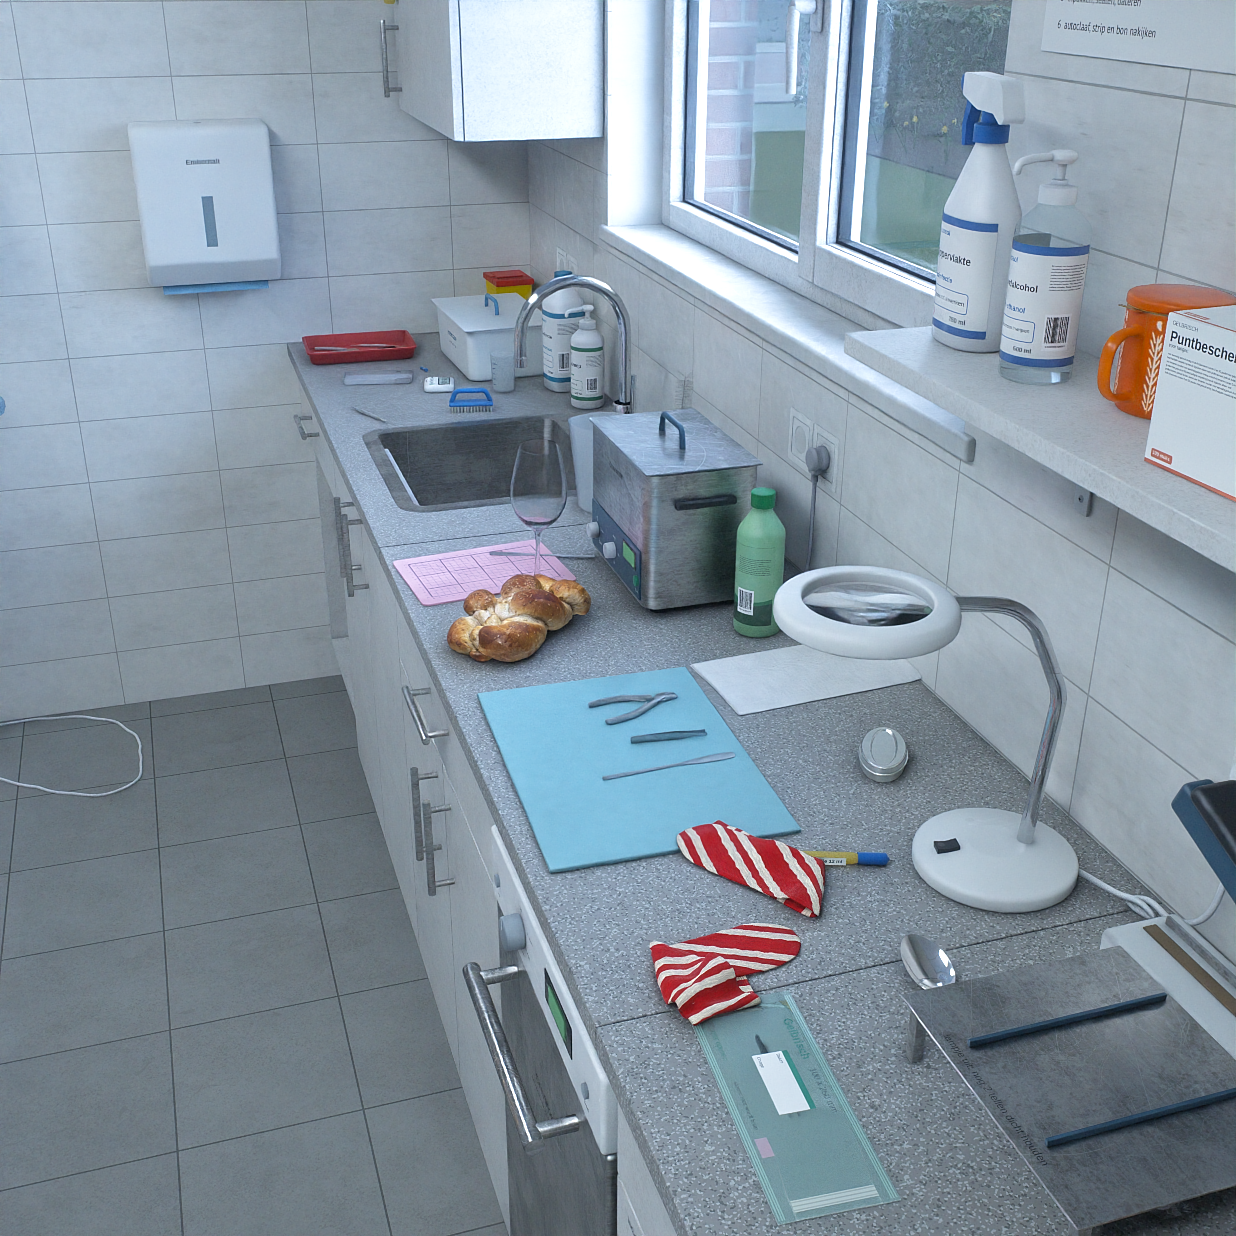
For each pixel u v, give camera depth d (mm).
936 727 1770
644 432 2115
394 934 2832
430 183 3377
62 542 3452
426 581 2154
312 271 3375
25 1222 2193
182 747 3479
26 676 3560
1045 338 1320
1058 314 1310
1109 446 1183
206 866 3035
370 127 3284
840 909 1437
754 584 1956
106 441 3387
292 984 2695
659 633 2005
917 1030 1224
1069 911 1436
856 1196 1105
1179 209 1301
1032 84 1486
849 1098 1202
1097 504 1473
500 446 2887
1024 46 1491
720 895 1457
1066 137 1444
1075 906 1444
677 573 2027
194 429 3440
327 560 3661
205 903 2919
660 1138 1161
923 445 1799
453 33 2682
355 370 3211
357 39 3199
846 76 2128
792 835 1555
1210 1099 1110
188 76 3123
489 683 1867
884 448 1898
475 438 2865
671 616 2055
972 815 1550
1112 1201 1026
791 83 2130
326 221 3338
